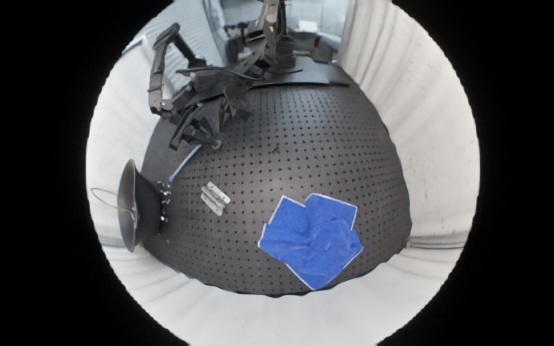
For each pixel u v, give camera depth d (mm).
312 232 231
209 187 290
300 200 280
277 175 302
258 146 330
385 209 258
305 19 1175
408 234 214
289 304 151
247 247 242
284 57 375
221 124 263
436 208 118
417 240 153
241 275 212
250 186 293
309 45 1951
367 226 247
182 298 81
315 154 319
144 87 227
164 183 296
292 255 222
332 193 283
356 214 261
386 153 319
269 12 100
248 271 218
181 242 231
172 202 274
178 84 622
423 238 131
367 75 358
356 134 343
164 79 364
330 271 189
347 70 492
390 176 291
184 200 278
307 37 1710
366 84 399
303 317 104
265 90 420
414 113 189
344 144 329
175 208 268
